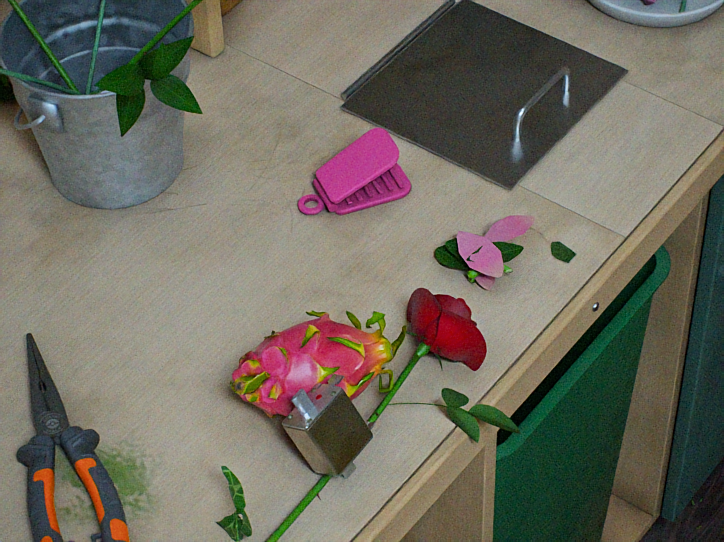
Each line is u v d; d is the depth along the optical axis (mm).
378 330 1380
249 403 1399
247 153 1593
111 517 1298
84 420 1391
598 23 1707
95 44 1537
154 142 1504
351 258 1503
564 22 1709
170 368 1425
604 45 1684
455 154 1580
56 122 1447
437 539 1748
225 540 1311
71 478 1352
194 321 1459
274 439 1375
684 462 2180
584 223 1525
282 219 1536
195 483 1347
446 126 1605
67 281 1492
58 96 1426
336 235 1521
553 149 1588
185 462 1361
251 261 1503
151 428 1384
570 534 2084
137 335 1450
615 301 1977
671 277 1962
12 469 1359
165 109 1484
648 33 1695
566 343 1469
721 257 1926
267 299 1473
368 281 1485
